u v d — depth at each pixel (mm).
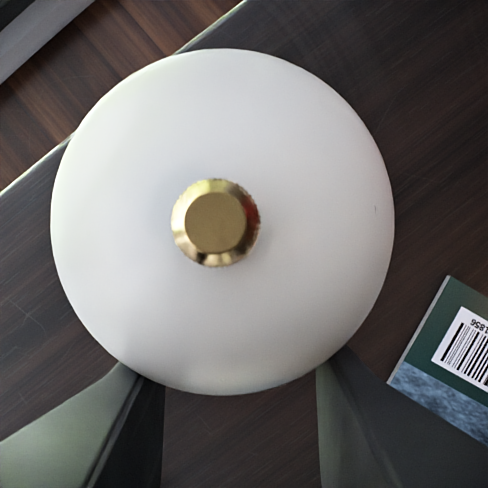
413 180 322
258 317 117
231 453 325
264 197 115
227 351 119
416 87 321
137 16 1055
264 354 120
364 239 121
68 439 106
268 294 116
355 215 119
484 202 322
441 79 321
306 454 325
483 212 322
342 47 320
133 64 1057
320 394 149
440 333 318
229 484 326
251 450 325
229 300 116
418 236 322
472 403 319
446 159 322
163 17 1055
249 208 104
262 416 325
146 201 116
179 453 325
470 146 321
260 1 320
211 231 103
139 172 116
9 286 324
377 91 321
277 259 116
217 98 118
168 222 115
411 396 319
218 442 325
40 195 323
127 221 116
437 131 321
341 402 127
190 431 325
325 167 118
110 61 1057
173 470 326
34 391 325
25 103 1059
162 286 116
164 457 326
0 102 1059
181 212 103
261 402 325
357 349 324
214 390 127
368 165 123
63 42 1057
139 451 125
